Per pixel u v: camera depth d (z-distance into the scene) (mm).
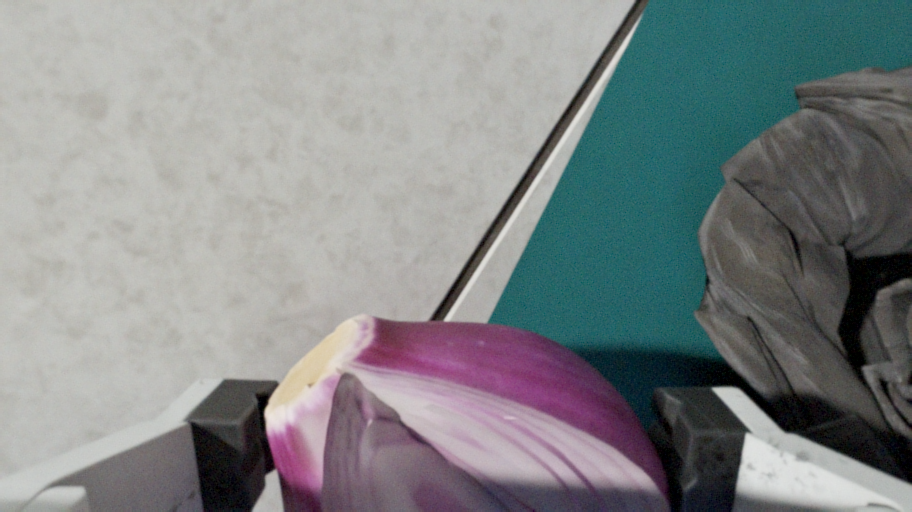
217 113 109
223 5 106
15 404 106
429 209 125
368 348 81
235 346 117
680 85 140
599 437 77
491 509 95
